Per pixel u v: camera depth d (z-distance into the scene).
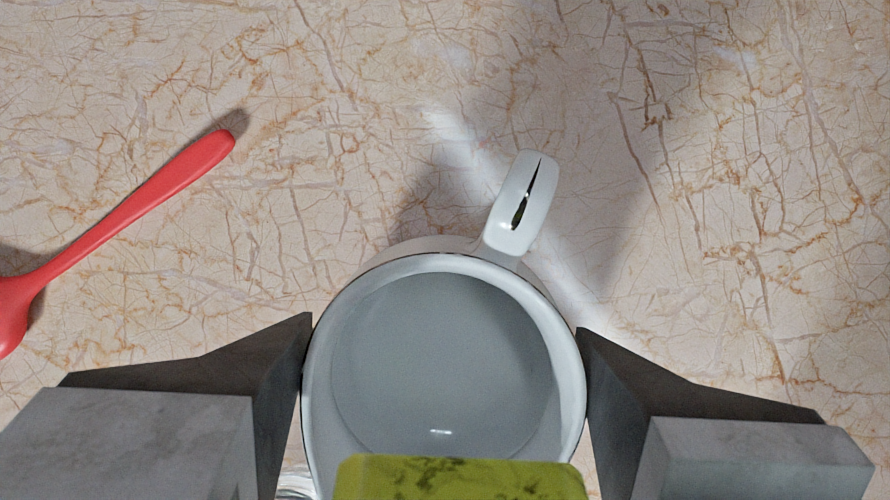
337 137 0.261
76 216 0.260
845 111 0.261
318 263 0.260
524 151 0.166
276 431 0.142
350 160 0.260
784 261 0.260
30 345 0.260
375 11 0.261
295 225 0.260
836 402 0.260
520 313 0.247
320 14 0.261
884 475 0.260
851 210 0.261
